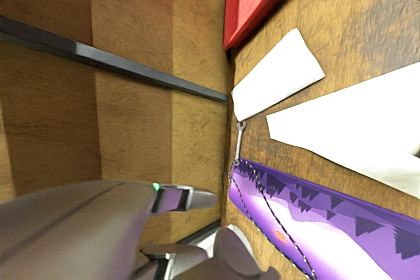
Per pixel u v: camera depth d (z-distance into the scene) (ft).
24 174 0.499
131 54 0.668
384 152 0.310
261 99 0.662
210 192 0.346
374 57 0.343
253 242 0.781
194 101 0.943
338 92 0.409
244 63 0.854
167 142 0.850
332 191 0.421
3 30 0.400
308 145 0.465
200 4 0.878
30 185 0.512
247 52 0.825
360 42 0.366
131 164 0.731
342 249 0.399
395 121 0.311
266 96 0.631
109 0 0.590
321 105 0.451
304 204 0.502
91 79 0.585
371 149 0.328
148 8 0.690
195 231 1.109
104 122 0.633
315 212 0.467
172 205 0.252
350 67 0.385
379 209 0.332
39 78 0.493
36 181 0.520
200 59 0.931
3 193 0.474
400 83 0.304
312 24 0.479
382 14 0.330
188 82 0.822
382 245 0.328
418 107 0.284
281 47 0.584
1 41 0.435
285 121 0.579
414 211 0.290
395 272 0.310
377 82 0.336
